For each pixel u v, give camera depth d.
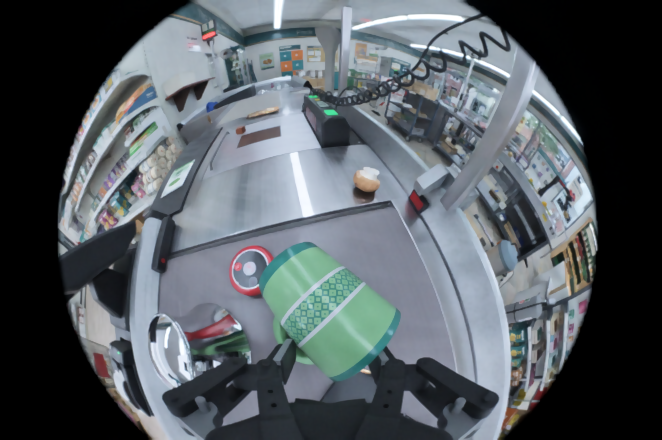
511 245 0.725
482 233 1.295
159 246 0.175
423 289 0.183
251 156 0.329
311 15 1.209
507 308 0.637
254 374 0.057
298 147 0.340
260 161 0.315
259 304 0.173
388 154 0.303
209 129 0.496
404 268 0.199
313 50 2.878
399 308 0.173
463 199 0.156
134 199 0.698
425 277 0.192
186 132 0.802
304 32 2.085
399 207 0.253
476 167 0.110
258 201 0.255
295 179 0.281
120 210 0.511
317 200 0.255
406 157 0.263
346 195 0.262
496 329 0.102
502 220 1.213
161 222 0.200
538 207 0.559
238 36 1.265
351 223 0.233
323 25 1.880
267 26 1.494
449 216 0.198
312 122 0.375
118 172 0.352
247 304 0.172
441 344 0.141
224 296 0.174
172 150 0.749
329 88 0.388
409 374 0.054
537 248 0.609
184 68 0.452
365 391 0.115
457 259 0.185
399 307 0.173
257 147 0.350
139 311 0.105
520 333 0.408
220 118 0.573
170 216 0.236
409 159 0.257
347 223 0.233
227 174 0.298
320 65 3.536
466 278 0.168
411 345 0.147
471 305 0.152
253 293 0.163
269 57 2.757
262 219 0.236
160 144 0.656
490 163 0.094
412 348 0.145
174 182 0.284
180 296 0.164
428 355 0.136
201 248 0.225
